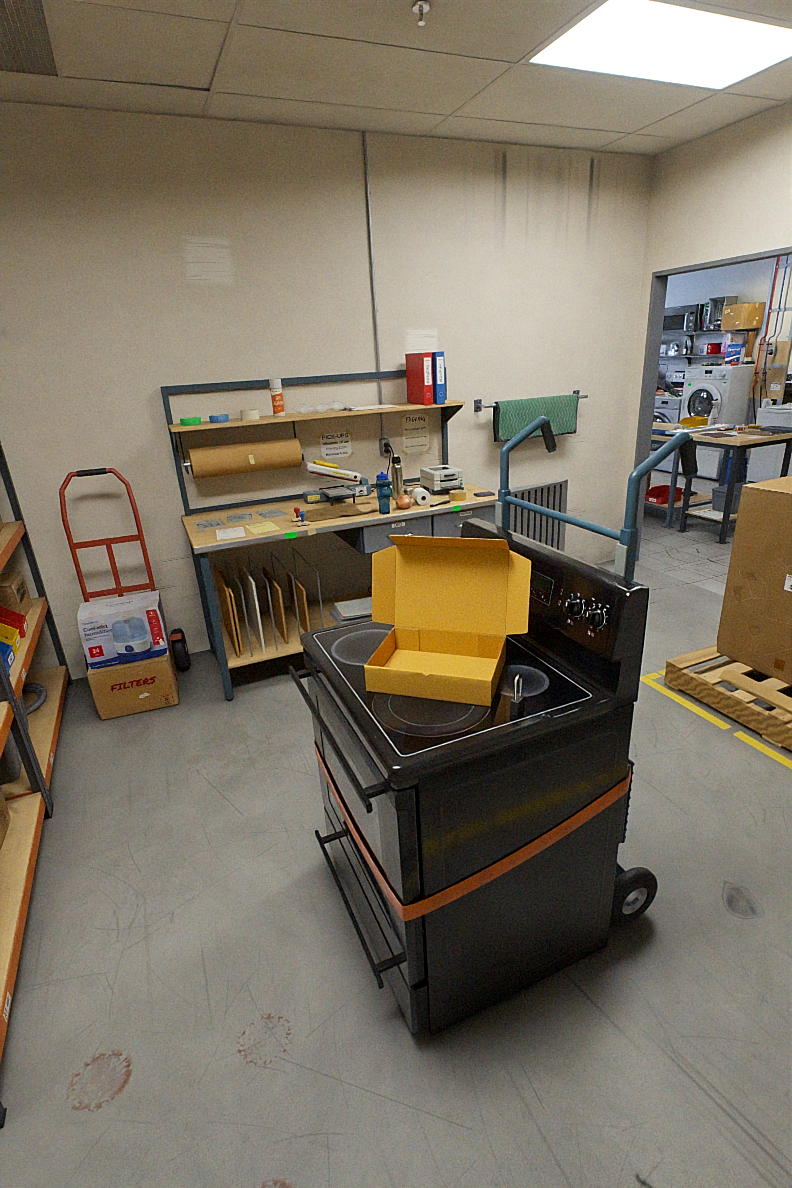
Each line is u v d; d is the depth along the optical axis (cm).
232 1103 148.2
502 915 152.7
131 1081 154.0
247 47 232.0
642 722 286.8
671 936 183.2
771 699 270.4
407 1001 152.9
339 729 163.1
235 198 311.5
